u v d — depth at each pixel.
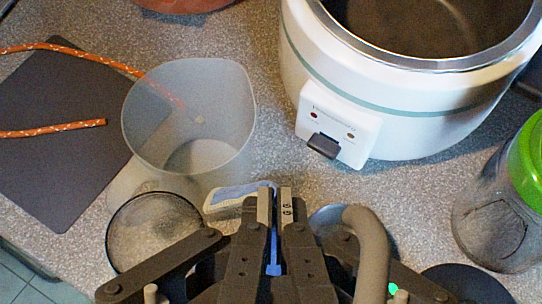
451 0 0.612
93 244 0.557
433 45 0.596
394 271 0.204
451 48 0.594
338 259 0.221
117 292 0.188
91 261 0.549
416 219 0.572
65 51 0.644
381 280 0.084
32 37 0.662
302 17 0.474
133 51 0.656
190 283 0.226
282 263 0.234
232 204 0.278
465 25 0.604
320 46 0.464
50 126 0.602
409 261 0.553
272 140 0.608
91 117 0.615
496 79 0.455
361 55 0.454
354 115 0.499
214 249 0.220
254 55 0.655
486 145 0.609
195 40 0.663
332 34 0.456
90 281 0.541
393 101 0.470
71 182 0.582
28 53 0.652
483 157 0.603
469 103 0.479
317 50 0.469
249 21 0.676
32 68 0.641
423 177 0.592
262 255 0.203
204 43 0.662
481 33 0.586
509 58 0.457
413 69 0.443
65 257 0.551
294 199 0.265
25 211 0.570
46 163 0.591
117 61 0.649
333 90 0.496
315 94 0.508
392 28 0.605
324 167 0.595
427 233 0.566
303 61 0.503
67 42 0.657
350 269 0.225
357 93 0.478
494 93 0.486
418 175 0.593
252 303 0.174
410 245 0.560
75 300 1.428
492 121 0.622
